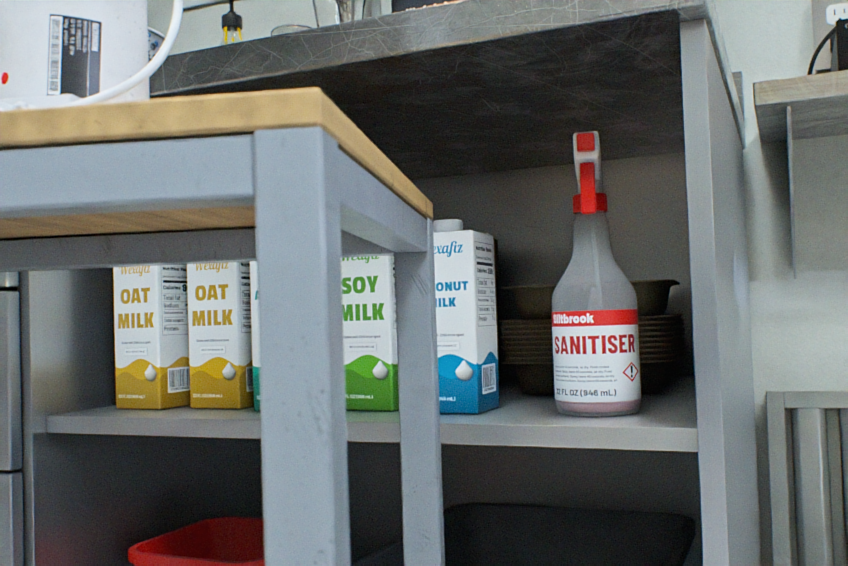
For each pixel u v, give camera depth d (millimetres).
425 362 681
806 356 1266
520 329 1037
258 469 1383
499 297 1300
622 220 1323
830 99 1027
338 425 360
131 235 718
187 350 1054
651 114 1031
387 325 911
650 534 1193
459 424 793
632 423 753
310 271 350
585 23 700
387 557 1053
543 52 772
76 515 1030
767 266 1289
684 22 701
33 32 516
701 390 690
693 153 696
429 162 1302
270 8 1646
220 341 997
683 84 700
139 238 717
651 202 1306
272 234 352
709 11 693
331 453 348
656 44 760
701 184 693
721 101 850
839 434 1235
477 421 804
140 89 555
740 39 1310
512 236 1392
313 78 830
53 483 1000
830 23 1222
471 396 859
